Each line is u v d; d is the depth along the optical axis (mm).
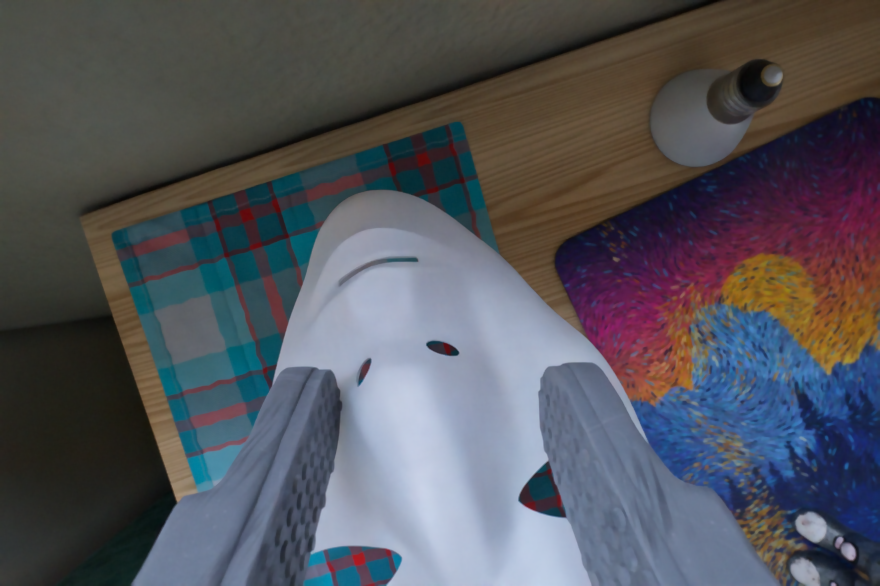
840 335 255
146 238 266
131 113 187
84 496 665
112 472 726
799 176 250
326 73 204
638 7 237
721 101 215
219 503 56
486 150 258
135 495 757
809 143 249
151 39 148
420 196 260
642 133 254
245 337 268
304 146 261
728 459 261
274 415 72
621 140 255
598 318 259
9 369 613
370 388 78
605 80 253
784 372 257
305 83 207
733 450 260
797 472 260
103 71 156
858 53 248
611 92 254
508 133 257
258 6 148
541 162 257
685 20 250
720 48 250
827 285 253
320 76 205
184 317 268
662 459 262
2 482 562
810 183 251
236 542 51
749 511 262
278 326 267
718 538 51
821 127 249
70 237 319
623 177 256
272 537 55
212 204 264
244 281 266
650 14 251
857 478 259
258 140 254
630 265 256
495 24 208
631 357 259
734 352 257
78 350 733
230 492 57
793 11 248
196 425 272
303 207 262
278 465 63
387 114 258
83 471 676
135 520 698
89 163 219
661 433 261
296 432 69
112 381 783
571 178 257
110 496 709
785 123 252
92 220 267
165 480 835
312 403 75
